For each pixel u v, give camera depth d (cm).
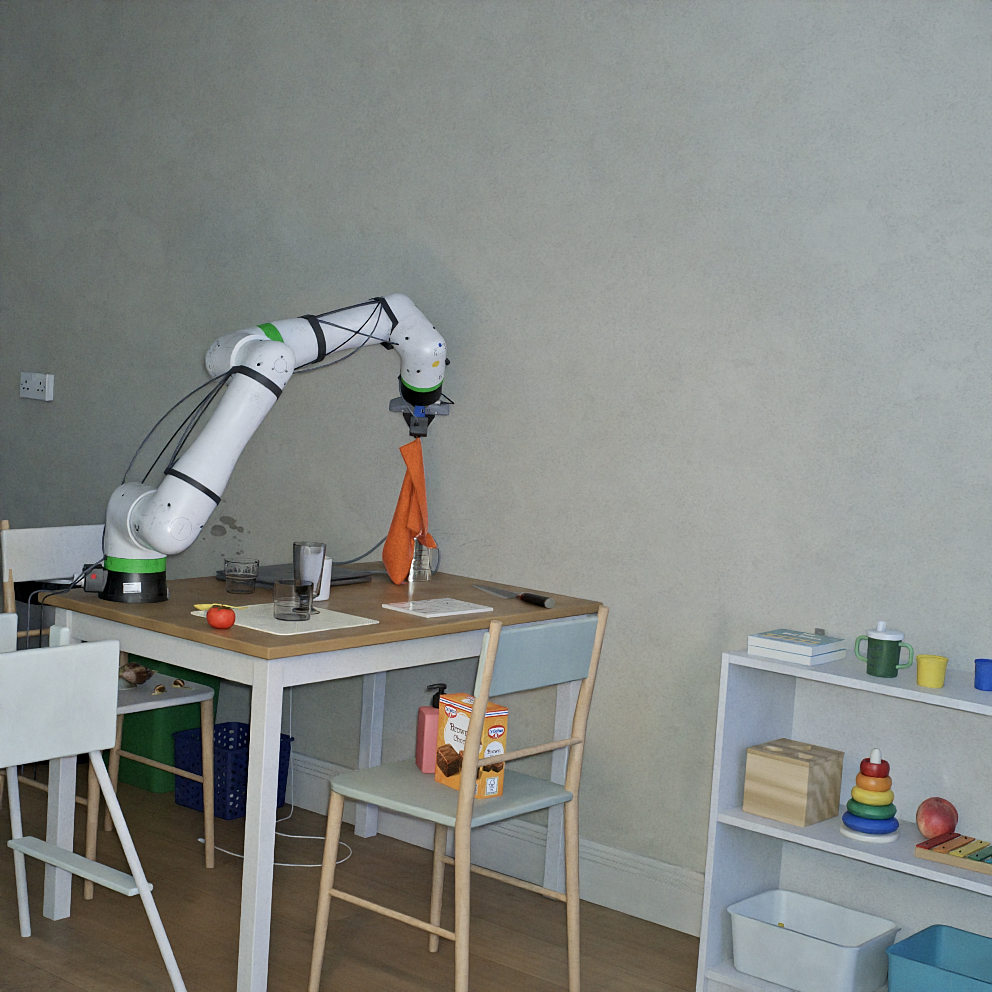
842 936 372.1
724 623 398.2
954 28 357.8
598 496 420.1
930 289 363.0
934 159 361.5
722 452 397.1
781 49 383.9
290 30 483.6
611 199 414.9
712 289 397.4
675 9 401.5
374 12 462.8
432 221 451.9
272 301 491.7
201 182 509.6
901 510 368.8
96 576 376.4
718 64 394.5
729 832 367.9
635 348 411.8
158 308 524.0
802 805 356.1
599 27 415.6
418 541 431.5
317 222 479.1
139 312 529.8
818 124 378.6
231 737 500.2
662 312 406.5
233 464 367.6
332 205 475.2
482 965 376.6
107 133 537.1
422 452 456.7
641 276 410.0
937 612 364.3
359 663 360.6
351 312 401.0
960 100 357.4
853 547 376.4
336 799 349.5
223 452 364.7
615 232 414.4
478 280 442.4
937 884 362.8
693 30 398.5
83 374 548.6
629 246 411.9
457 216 446.3
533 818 436.4
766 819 360.8
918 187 364.0
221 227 504.6
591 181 418.5
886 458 370.7
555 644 338.4
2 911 390.5
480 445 443.7
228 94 500.9
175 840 450.7
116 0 532.2
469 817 327.6
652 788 412.6
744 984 360.5
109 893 407.0
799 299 383.0
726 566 397.4
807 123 380.4
